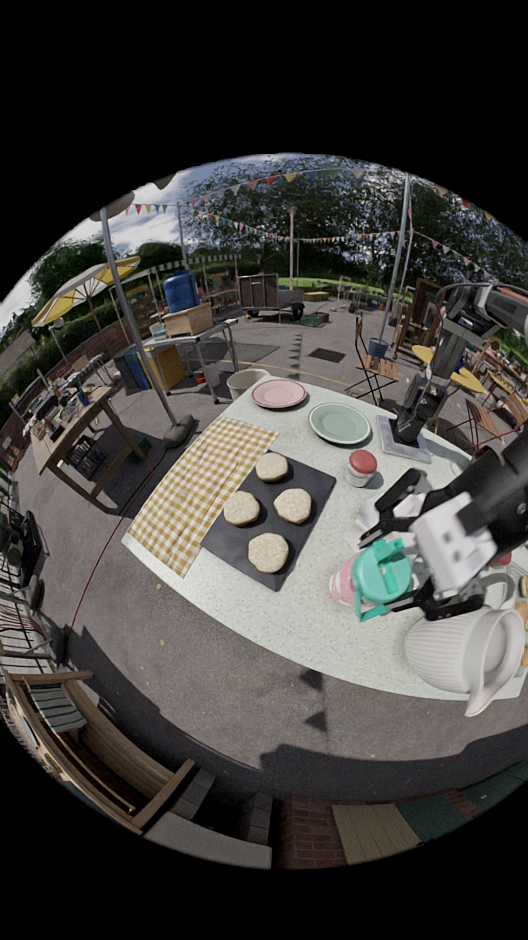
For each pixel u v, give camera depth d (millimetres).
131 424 1688
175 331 1063
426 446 478
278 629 307
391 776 417
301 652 290
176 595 1006
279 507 368
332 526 388
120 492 1306
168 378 1819
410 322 1819
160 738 551
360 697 767
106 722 386
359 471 379
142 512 396
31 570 880
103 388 801
